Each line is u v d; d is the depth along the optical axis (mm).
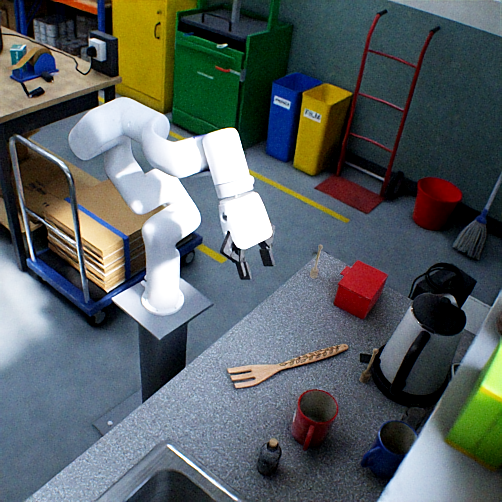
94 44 2399
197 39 3485
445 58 3057
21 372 2137
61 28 4697
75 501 891
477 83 3008
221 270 2795
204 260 2841
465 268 3059
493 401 468
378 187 3661
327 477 990
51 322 2372
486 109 3046
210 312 2550
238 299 2642
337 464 1014
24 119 2244
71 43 4575
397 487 485
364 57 3147
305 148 3588
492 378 476
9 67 2317
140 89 4183
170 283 1490
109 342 2328
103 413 2044
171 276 1476
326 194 3504
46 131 3747
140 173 1383
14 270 2602
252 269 2831
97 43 2382
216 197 3322
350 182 3649
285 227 3161
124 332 2385
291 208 3325
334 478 990
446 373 1123
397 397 1135
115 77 2495
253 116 3721
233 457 1002
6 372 2126
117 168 1358
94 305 2267
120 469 952
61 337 2313
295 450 1030
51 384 2114
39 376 2136
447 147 3313
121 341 2342
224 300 2625
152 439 1011
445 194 3388
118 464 960
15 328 2315
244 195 1092
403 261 3040
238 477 971
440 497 480
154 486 976
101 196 2487
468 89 3058
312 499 951
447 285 2446
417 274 2962
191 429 1040
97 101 2541
